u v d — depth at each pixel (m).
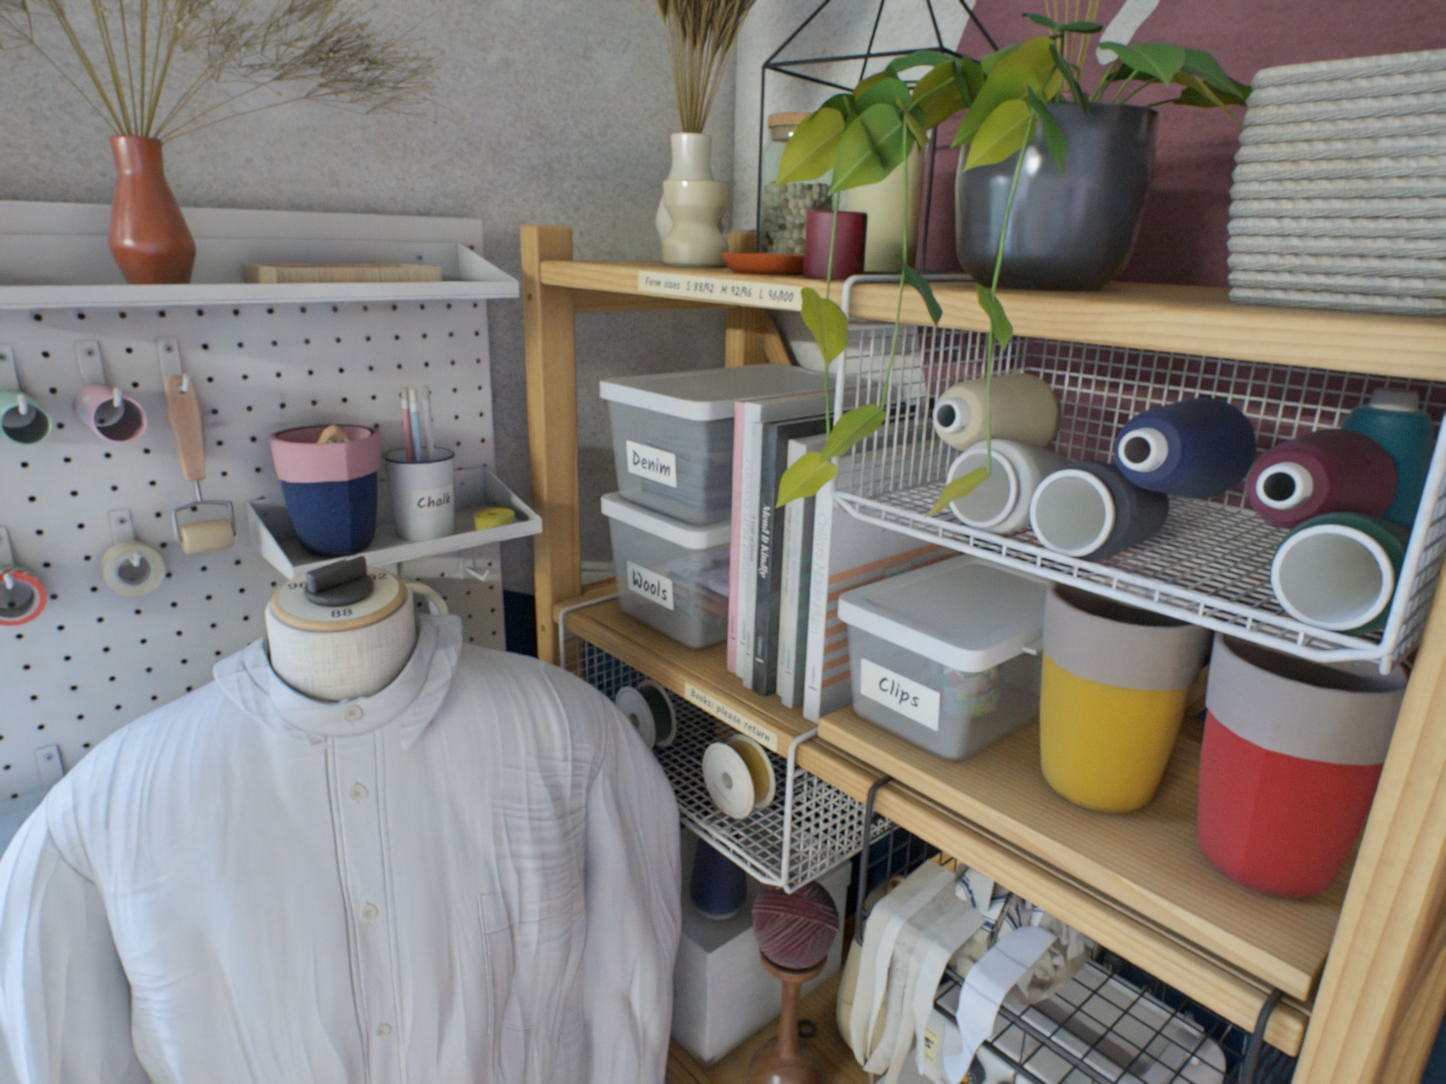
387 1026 0.687
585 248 1.109
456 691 0.739
